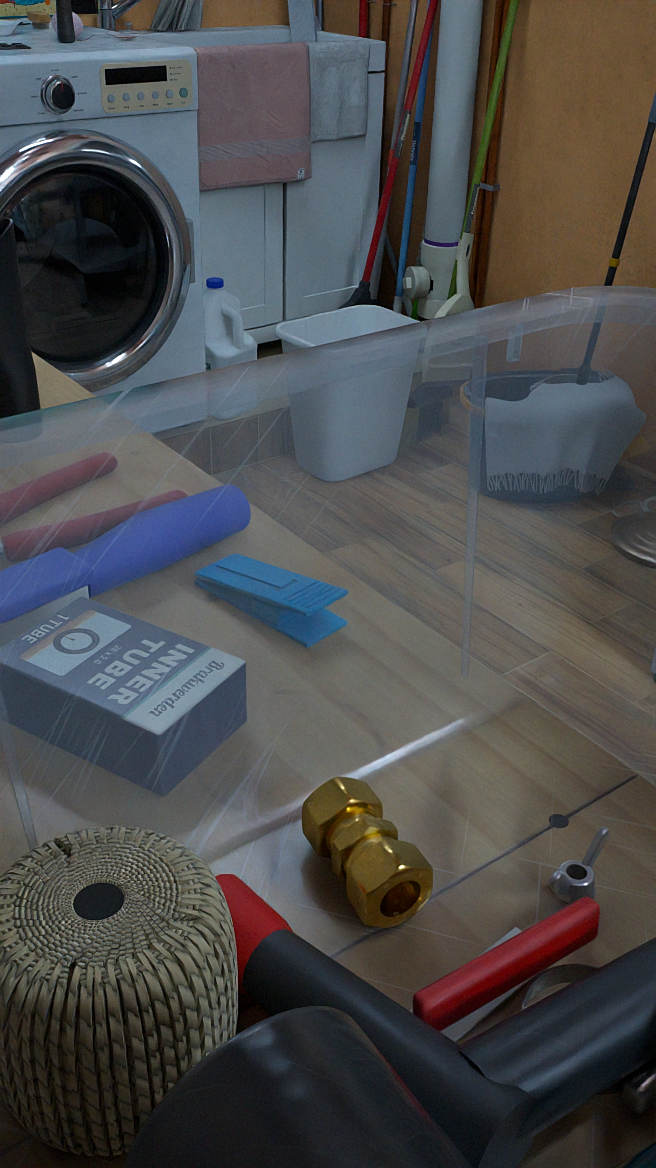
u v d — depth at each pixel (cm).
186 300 270.9
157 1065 29.3
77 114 234.4
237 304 290.7
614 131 279.8
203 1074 21.9
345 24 347.9
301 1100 21.3
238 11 339.6
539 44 290.4
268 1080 21.7
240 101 293.3
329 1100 21.4
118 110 239.3
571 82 285.8
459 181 317.1
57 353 256.2
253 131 298.9
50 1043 28.5
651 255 281.9
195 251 266.5
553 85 290.7
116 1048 28.4
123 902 30.7
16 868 31.6
